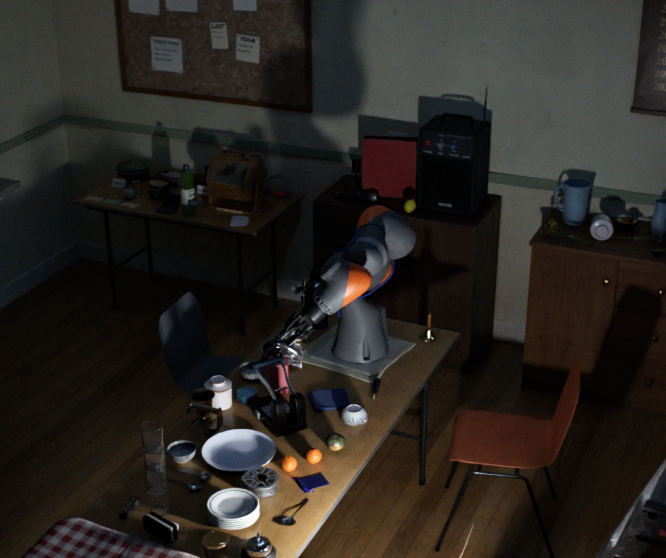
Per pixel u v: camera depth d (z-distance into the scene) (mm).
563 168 5716
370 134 6129
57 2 6696
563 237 5457
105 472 5203
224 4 6185
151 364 6115
